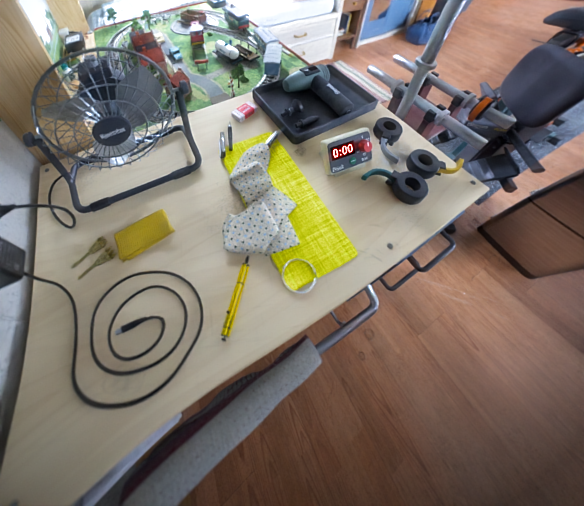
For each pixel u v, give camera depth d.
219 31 1.273
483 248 1.215
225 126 0.641
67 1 1.235
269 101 0.692
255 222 0.445
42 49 0.469
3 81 0.469
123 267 0.411
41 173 0.554
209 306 0.369
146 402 0.294
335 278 0.389
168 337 0.341
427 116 0.641
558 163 1.563
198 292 0.384
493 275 1.131
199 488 0.765
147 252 0.430
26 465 0.272
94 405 0.292
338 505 0.743
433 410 0.855
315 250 0.422
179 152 0.588
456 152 1.515
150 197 0.508
